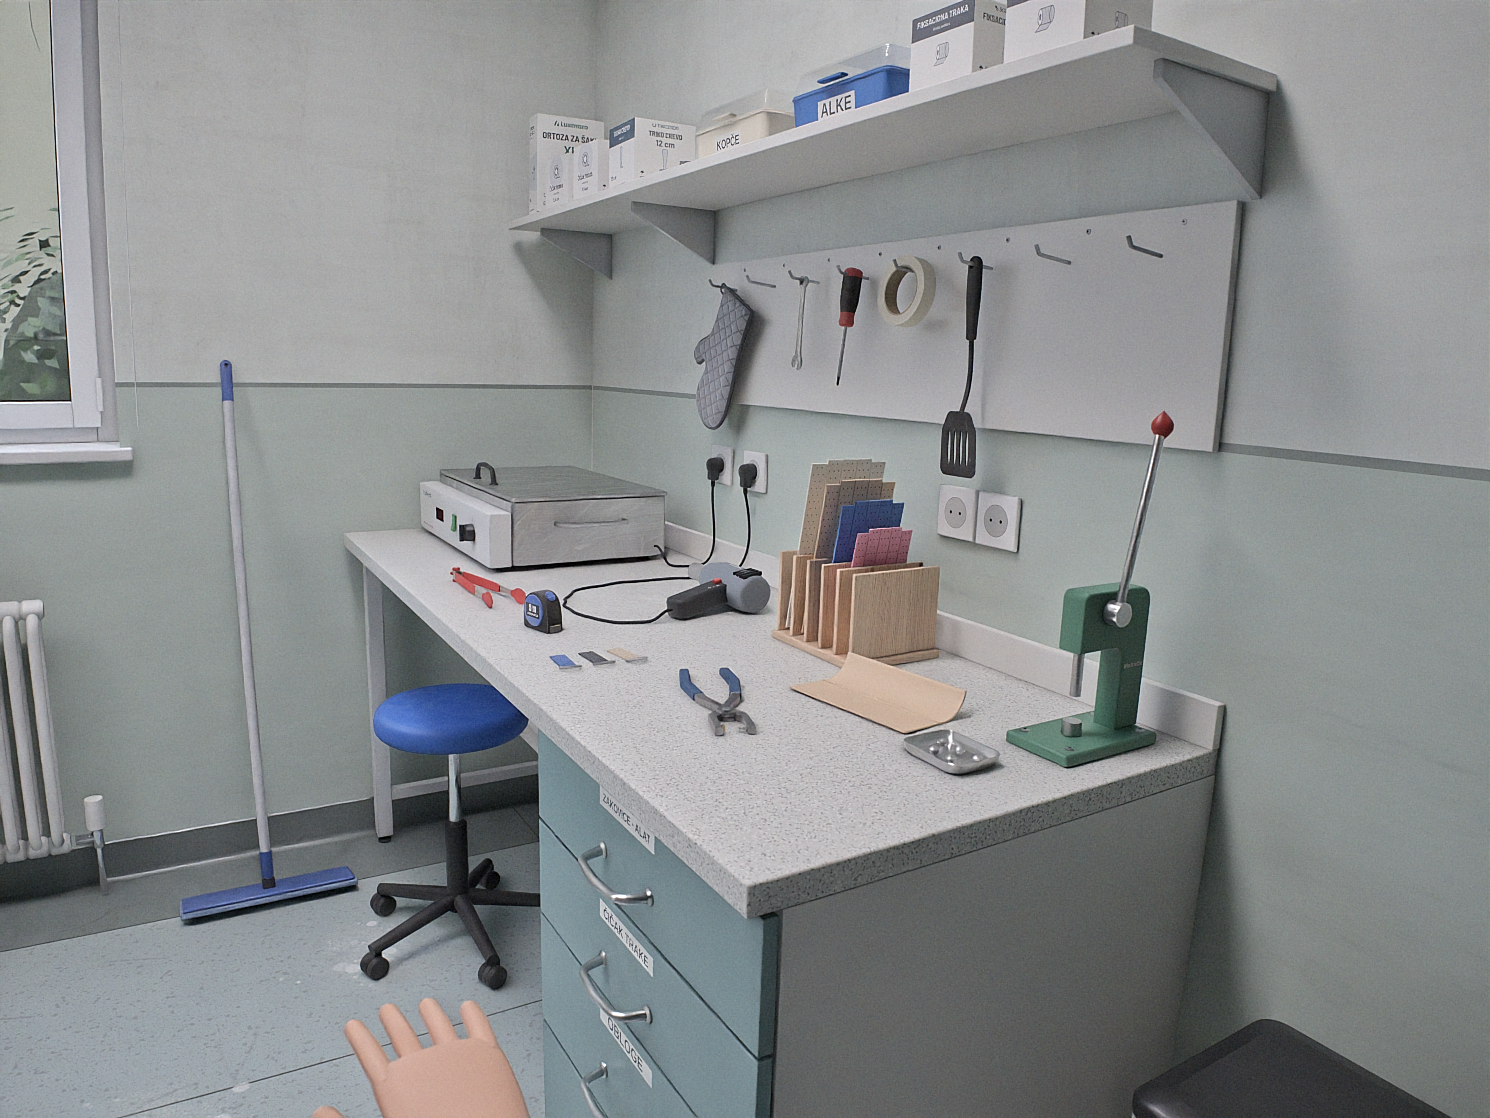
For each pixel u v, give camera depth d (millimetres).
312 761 2646
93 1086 1725
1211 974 1274
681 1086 1088
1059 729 1257
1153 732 1255
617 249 2670
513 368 2745
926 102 1248
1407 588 1040
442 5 2479
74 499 2257
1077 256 1365
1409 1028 1058
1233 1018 1249
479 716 2107
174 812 2486
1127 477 1342
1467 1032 1005
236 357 2385
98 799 2309
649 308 2531
